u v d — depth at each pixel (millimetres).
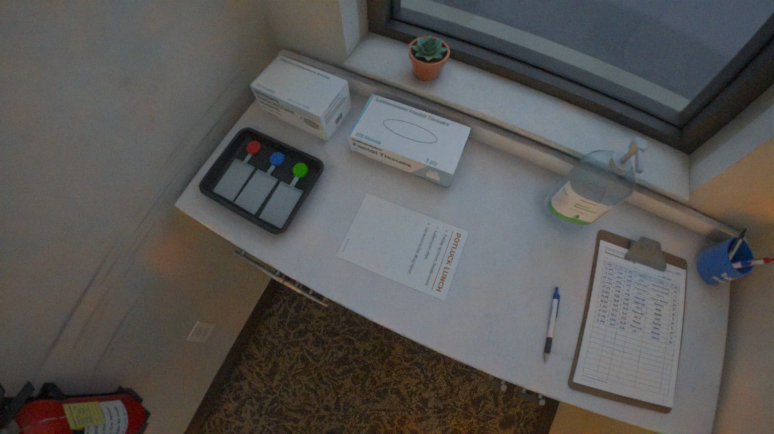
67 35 369
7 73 307
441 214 673
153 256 687
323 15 680
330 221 663
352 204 681
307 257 627
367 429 1155
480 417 1177
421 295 597
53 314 461
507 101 703
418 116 712
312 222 661
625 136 666
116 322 620
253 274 1186
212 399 1165
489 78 733
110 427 516
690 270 608
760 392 409
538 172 721
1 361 363
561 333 561
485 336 562
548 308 584
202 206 671
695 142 615
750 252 531
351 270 617
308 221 662
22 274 392
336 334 1334
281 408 1180
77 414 452
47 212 419
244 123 775
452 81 727
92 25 400
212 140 755
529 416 1172
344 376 1253
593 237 649
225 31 662
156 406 830
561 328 565
